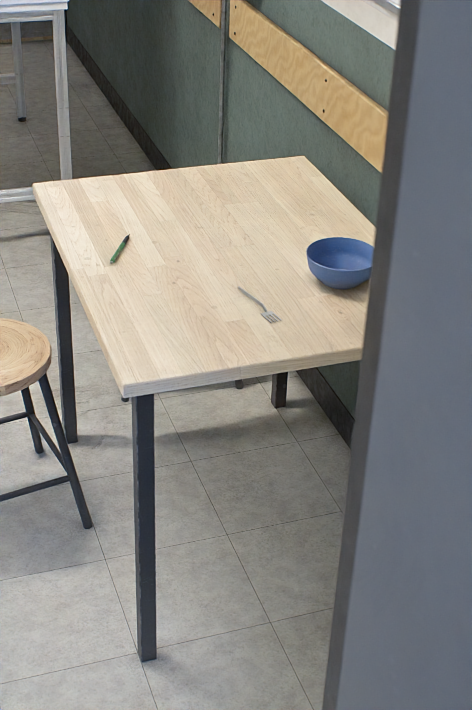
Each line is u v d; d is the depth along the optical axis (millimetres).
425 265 954
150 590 2243
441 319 944
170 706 2252
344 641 1385
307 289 2230
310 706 2264
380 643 1183
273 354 2018
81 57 5749
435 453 994
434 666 1068
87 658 2353
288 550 2661
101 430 3046
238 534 2703
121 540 2671
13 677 2302
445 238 915
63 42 3616
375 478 1125
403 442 1051
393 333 1033
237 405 3169
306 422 3110
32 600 2491
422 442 1015
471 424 926
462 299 906
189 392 3217
